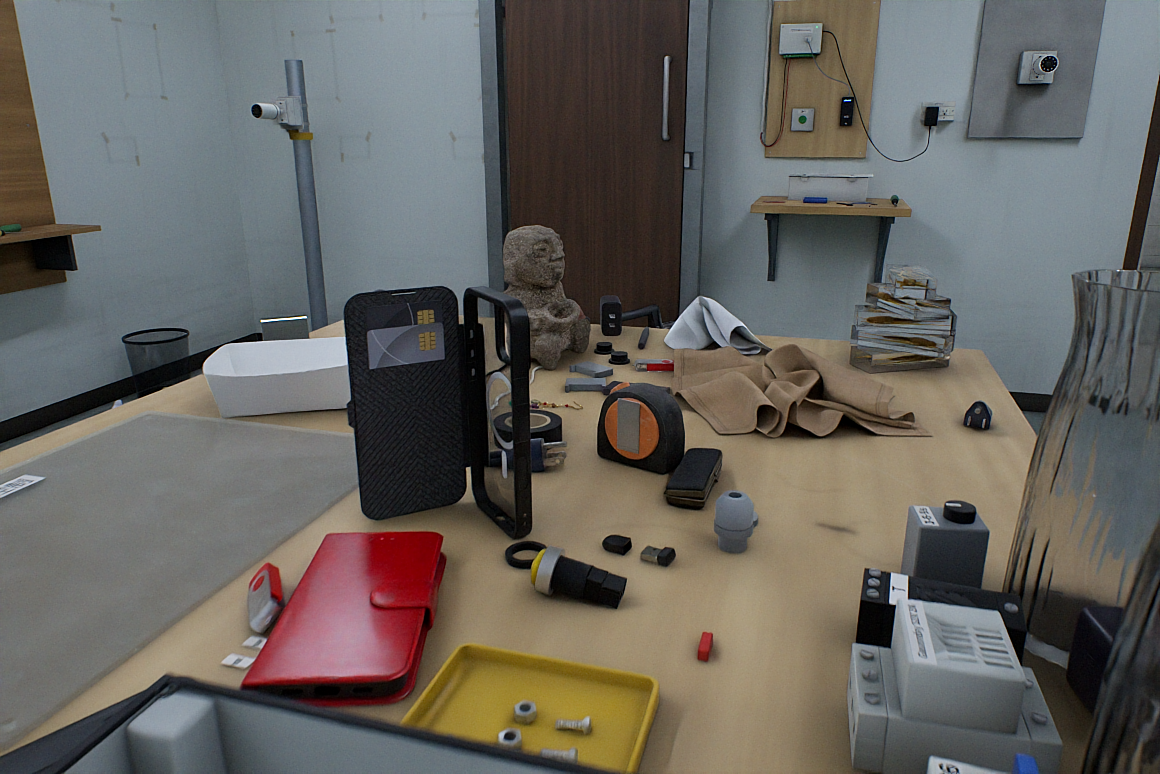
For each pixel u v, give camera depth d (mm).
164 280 3792
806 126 3339
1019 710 334
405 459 597
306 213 3701
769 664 439
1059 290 3271
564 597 502
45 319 3228
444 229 3951
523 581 520
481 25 3443
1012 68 3076
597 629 470
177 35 3747
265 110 3354
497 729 388
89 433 774
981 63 3100
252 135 4102
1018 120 3119
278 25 3895
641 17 3260
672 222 3456
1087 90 3029
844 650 451
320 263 3793
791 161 3418
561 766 192
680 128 3338
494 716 396
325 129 3979
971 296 3369
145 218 3658
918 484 661
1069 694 416
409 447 596
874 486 658
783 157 3423
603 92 3384
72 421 3320
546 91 3449
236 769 225
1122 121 3051
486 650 431
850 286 3493
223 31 3985
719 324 1043
